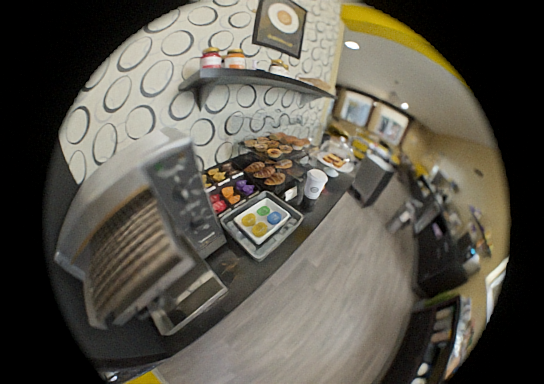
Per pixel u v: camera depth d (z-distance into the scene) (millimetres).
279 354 803
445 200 1402
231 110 506
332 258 1465
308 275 1323
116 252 131
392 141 4264
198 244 355
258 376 633
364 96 3581
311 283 1269
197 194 263
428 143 2667
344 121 5308
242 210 573
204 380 493
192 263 218
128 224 173
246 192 626
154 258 143
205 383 471
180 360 570
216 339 824
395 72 698
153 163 147
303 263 1405
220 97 414
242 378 598
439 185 1761
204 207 301
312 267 1382
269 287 1215
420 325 560
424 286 956
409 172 3714
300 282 1270
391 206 2305
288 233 491
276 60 287
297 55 398
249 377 615
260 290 1187
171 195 211
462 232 686
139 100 163
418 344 388
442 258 765
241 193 621
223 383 521
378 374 481
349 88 3748
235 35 160
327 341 884
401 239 1745
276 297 1158
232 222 554
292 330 963
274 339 898
